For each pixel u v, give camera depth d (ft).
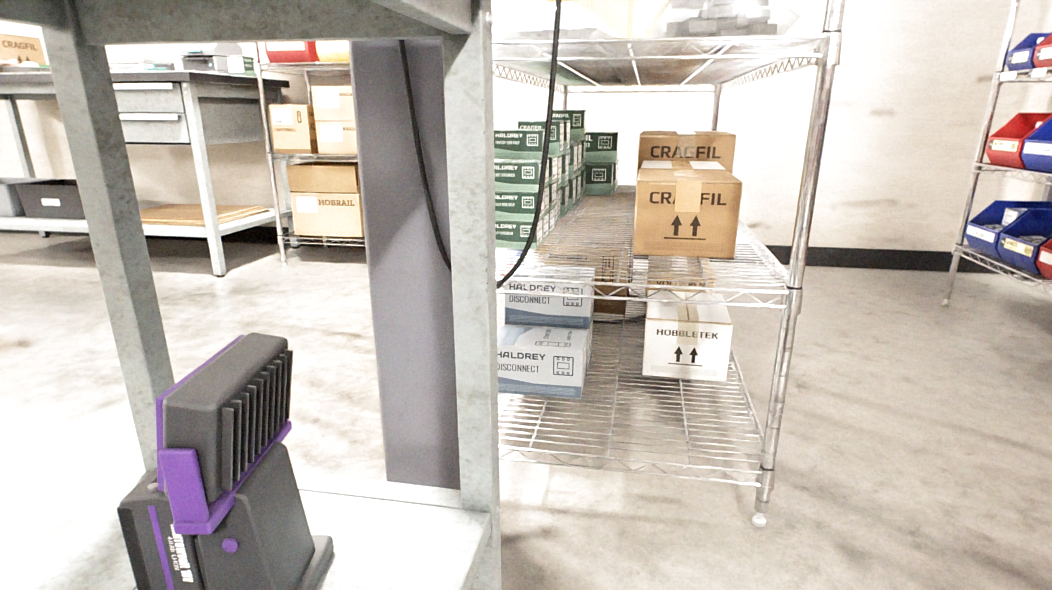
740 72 5.338
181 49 9.655
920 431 4.840
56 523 3.745
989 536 3.638
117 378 5.793
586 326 4.787
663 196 3.889
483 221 2.017
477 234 2.035
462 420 2.278
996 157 7.110
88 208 2.282
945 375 5.876
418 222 2.751
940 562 3.427
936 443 4.664
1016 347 6.583
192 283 9.027
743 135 9.655
